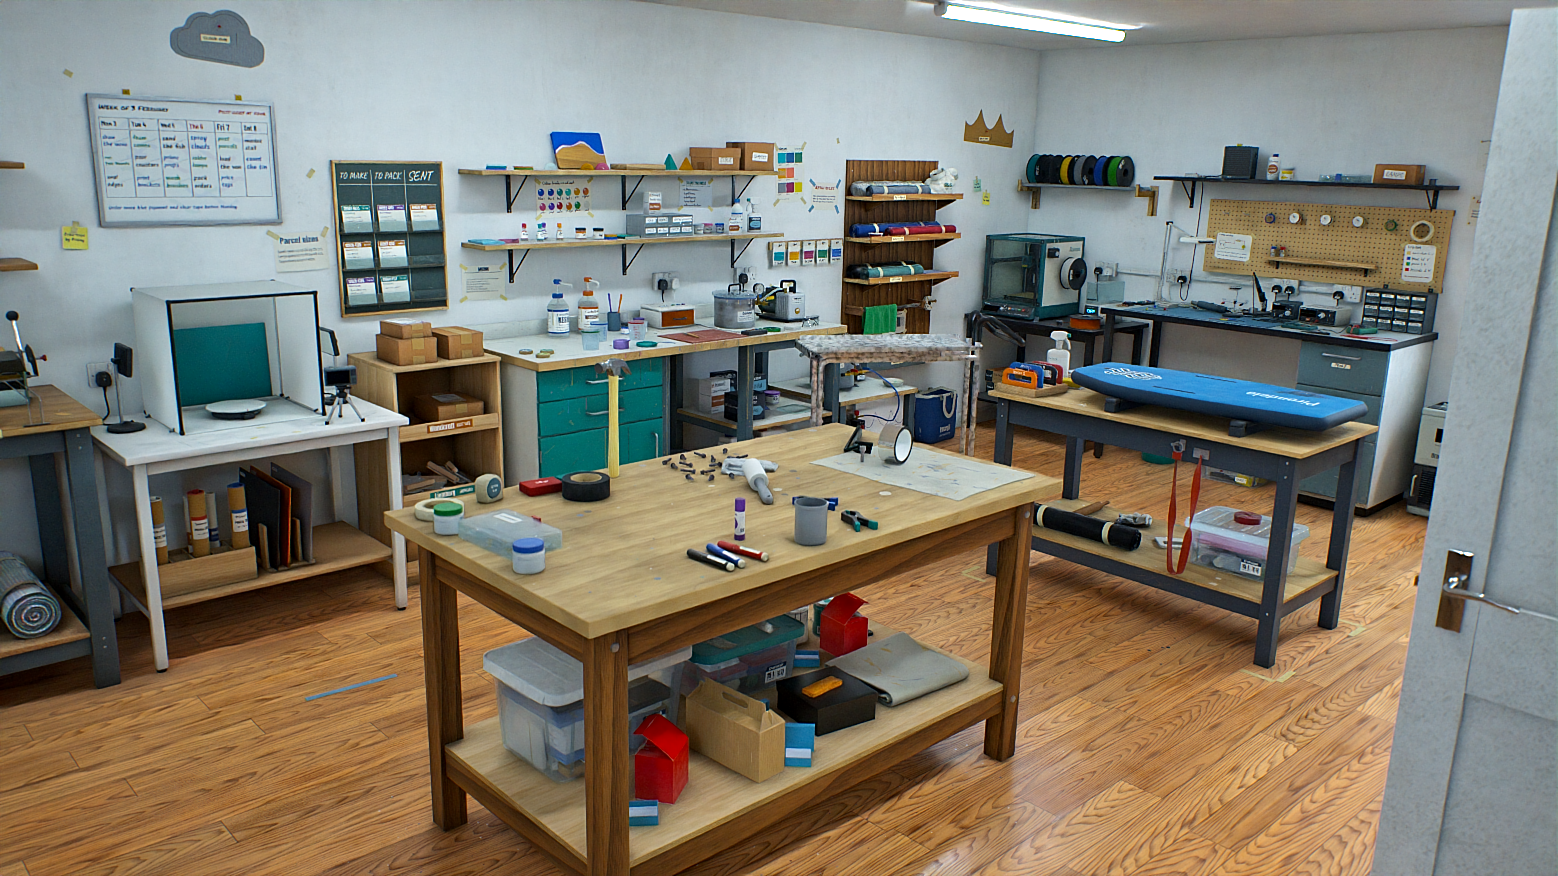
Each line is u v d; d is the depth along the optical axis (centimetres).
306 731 356.3
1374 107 612.2
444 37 483.2
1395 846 225.5
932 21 600.1
